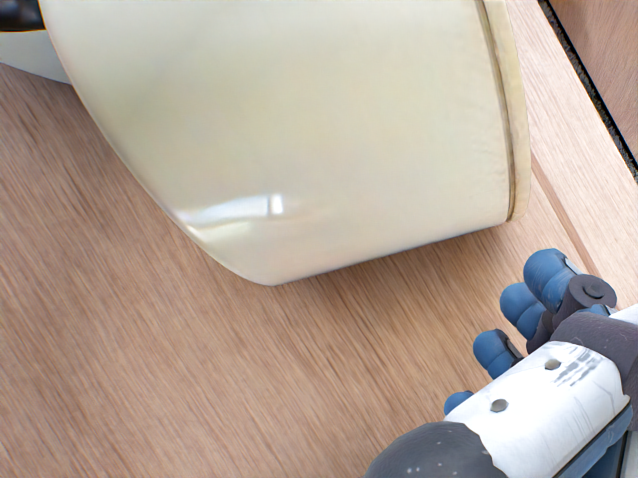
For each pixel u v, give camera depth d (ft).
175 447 0.496
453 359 0.565
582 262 0.611
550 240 0.604
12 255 0.478
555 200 0.609
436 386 0.558
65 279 0.486
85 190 0.497
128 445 0.487
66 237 0.490
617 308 0.615
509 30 0.309
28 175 0.487
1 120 0.485
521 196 0.417
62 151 0.495
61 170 0.493
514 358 0.358
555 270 0.278
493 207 0.419
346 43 0.285
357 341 0.543
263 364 0.520
